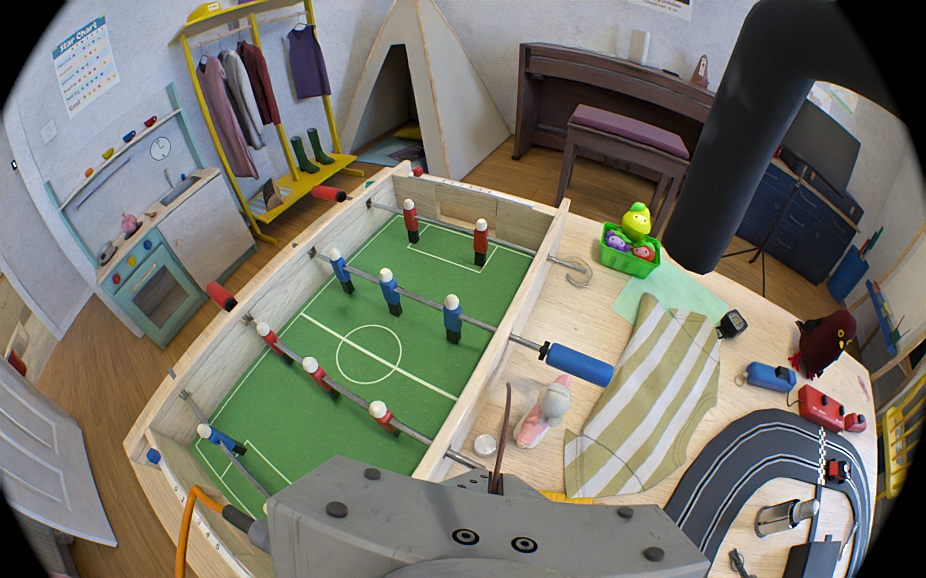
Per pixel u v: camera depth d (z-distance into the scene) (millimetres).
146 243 825
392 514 71
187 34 617
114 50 379
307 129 1577
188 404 280
